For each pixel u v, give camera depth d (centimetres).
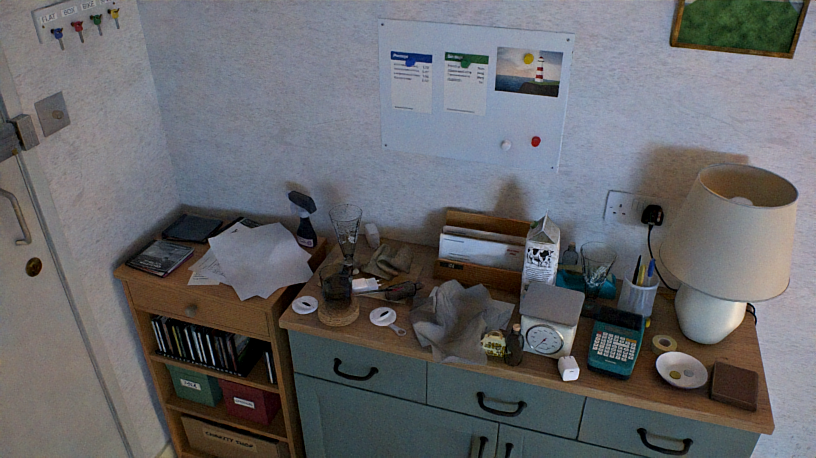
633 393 129.7
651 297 146.4
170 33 168.5
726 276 123.4
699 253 125.7
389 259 162.6
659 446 134.7
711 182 136.2
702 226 124.5
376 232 174.6
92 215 164.6
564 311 134.8
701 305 135.2
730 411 125.1
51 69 144.2
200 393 196.2
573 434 140.9
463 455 157.9
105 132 164.2
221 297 161.5
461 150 158.3
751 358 137.8
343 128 166.9
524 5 136.2
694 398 128.2
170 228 185.8
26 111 139.6
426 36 145.9
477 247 158.1
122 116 169.2
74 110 152.9
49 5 140.4
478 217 164.2
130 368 189.4
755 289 123.1
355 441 169.0
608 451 140.3
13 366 147.2
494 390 141.5
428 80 151.3
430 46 146.8
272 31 158.6
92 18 151.0
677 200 147.9
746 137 135.4
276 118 172.0
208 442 207.6
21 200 142.3
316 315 151.8
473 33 142.1
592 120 144.6
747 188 135.5
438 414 151.6
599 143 146.9
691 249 127.2
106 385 178.1
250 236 179.2
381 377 151.1
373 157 168.6
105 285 173.5
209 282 166.3
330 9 150.7
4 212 138.4
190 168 191.4
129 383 190.0
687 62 131.5
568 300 137.9
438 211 170.9
